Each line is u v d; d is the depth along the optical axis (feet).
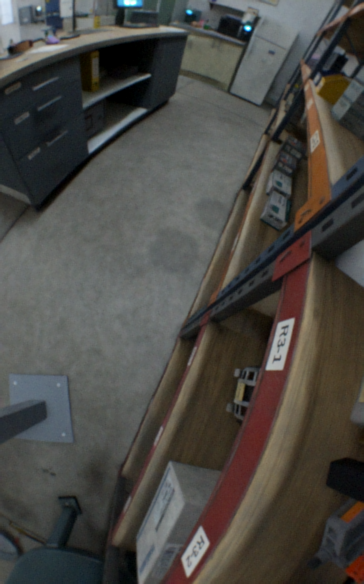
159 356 3.734
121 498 1.930
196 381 1.812
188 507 0.901
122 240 4.304
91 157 4.885
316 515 0.418
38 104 2.205
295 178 3.241
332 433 0.537
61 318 3.518
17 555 1.278
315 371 0.596
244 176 5.921
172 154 5.559
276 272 0.988
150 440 2.816
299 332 0.644
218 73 7.593
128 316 3.839
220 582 0.279
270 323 3.948
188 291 4.272
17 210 3.934
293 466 0.477
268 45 5.429
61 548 1.273
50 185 3.753
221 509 0.460
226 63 6.968
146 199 4.790
